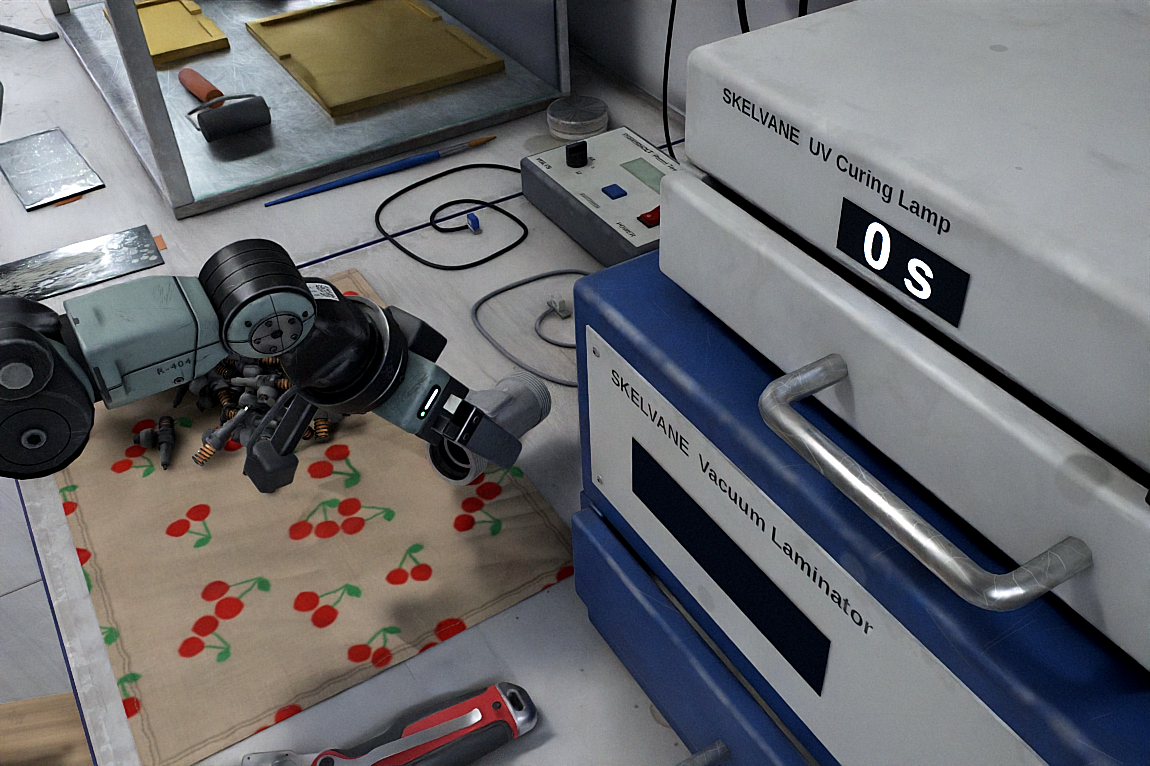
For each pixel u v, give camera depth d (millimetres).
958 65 348
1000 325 287
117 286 438
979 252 284
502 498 661
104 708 558
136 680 569
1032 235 271
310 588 612
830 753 390
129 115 1072
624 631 496
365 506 660
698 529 414
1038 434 276
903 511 281
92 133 1071
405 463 688
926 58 353
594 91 1103
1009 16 377
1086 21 371
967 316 296
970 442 294
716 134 369
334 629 590
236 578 619
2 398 375
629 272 441
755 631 404
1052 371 277
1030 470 278
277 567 624
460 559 625
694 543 422
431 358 560
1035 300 273
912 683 324
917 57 354
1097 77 337
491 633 585
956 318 299
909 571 316
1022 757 290
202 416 731
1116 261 260
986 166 297
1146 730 274
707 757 436
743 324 373
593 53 1161
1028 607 304
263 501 667
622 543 527
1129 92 329
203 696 560
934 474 312
